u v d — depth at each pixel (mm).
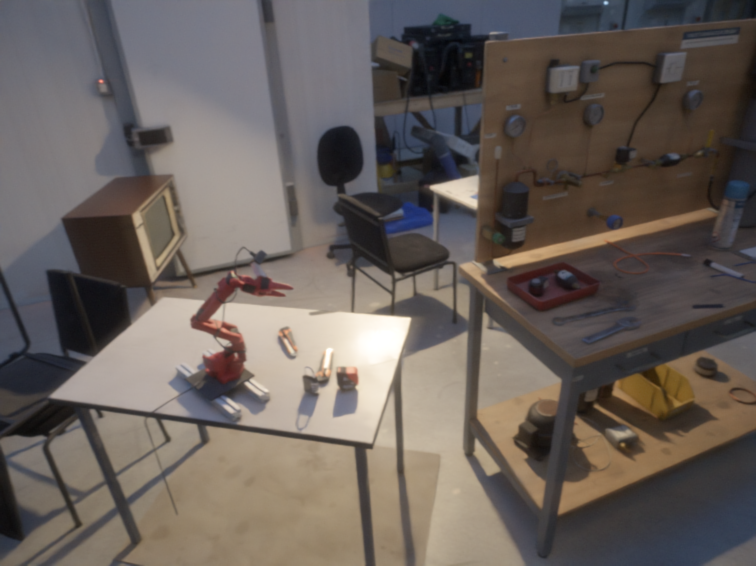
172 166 3387
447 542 1871
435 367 2754
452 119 6817
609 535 1866
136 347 1757
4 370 2030
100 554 1891
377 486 2092
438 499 2032
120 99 3212
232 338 1488
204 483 2144
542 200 1755
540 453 1900
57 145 3216
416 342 2961
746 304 1530
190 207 3543
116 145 3339
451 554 1830
